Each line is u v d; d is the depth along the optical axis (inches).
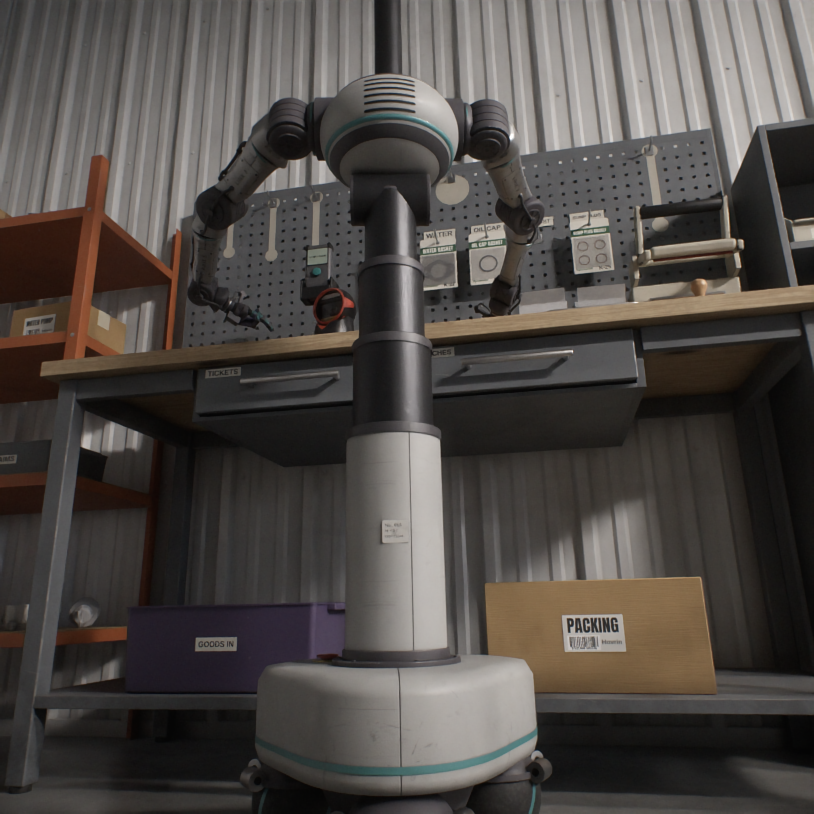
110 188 99.00
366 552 38.50
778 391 68.85
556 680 49.53
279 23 102.31
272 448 70.50
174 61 104.71
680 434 72.89
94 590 82.19
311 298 73.51
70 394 62.42
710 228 77.41
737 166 80.33
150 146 100.82
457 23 94.80
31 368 78.39
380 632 36.91
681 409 71.85
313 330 84.01
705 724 65.46
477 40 94.26
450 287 79.90
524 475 75.78
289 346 57.67
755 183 70.68
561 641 50.18
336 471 80.12
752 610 67.45
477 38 94.36
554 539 72.94
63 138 104.20
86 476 75.82
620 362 52.93
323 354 58.12
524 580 72.36
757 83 83.76
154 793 52.27
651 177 80.69
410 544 38.34
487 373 54.87
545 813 45.24
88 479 70.72
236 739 73.18
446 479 77.46
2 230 77.85
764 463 71.12
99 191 76.18
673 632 48.48
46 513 59.37
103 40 109.29
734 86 84.28
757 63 84.55
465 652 71.50
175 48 105.42
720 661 66.72
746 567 68.66
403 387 41.44
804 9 85.37
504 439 68.78
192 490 81.68
